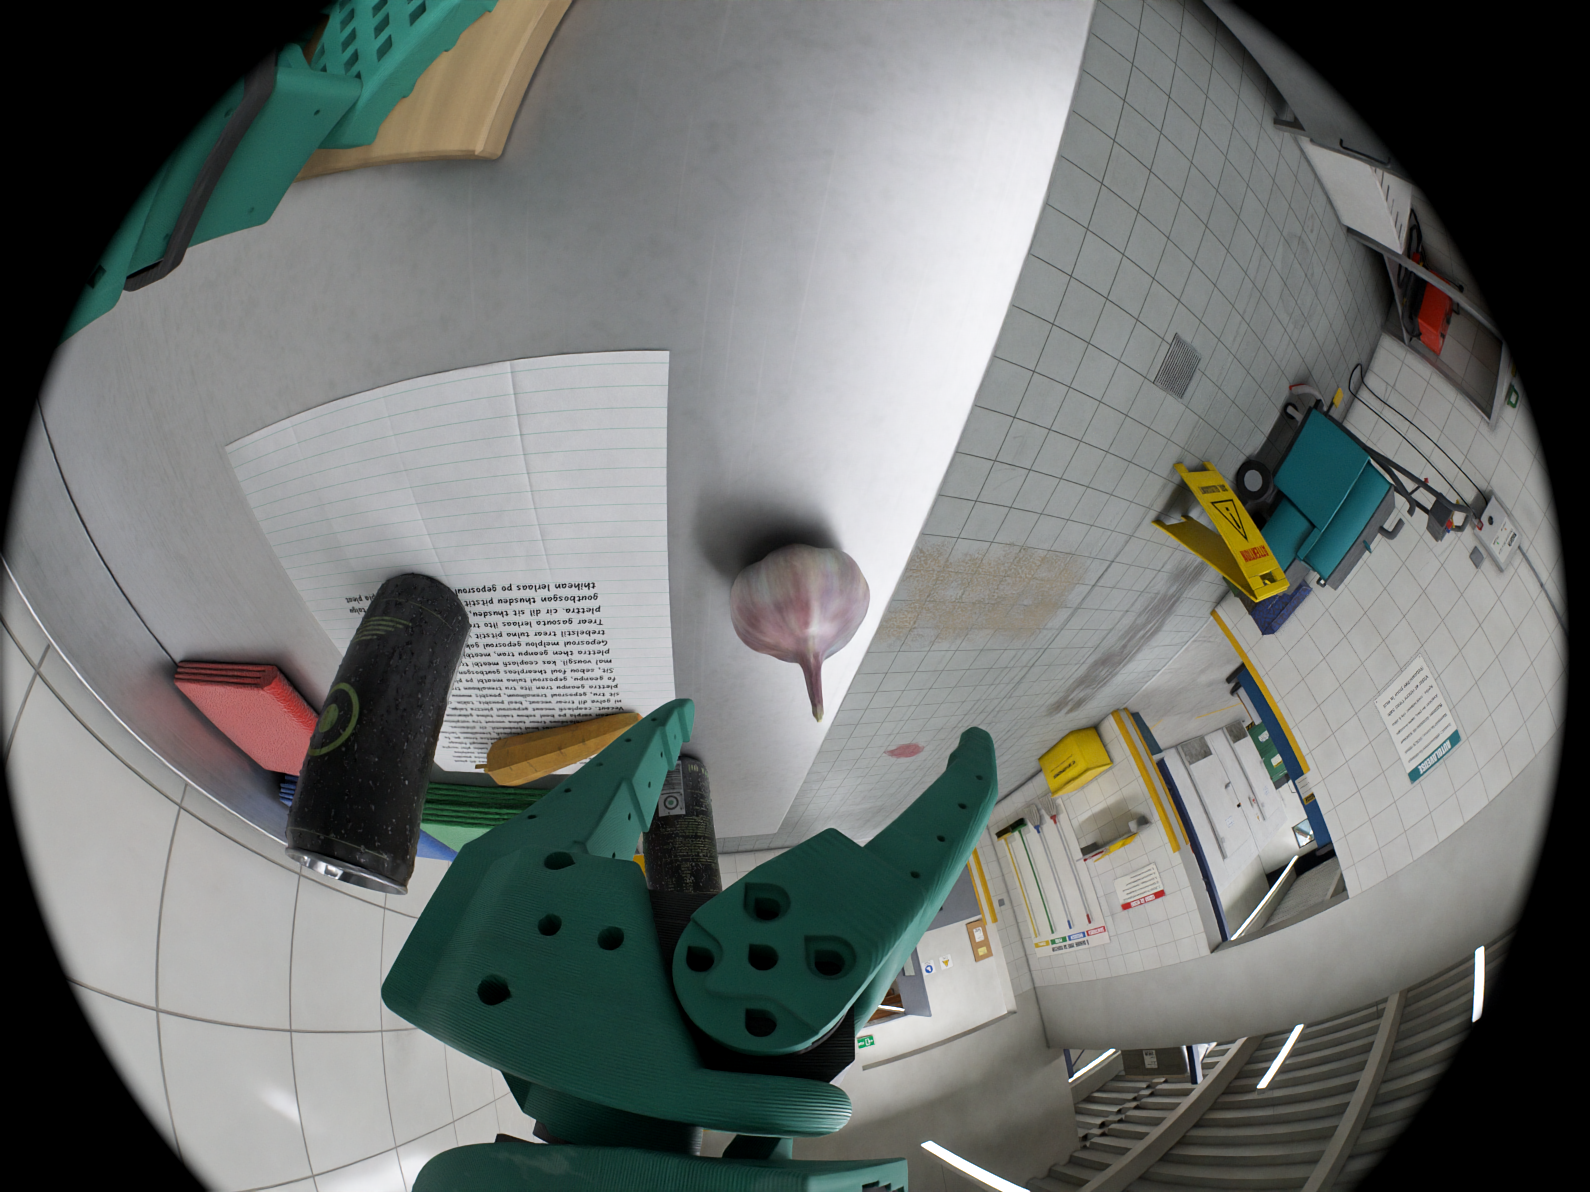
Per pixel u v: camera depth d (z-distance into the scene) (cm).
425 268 7.0
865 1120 248.5
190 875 10.6
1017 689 232.6
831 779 286.2
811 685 16.7
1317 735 127.1
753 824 48.0
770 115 6.0
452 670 15.8
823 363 12.6
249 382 6.1
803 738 32.6
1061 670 225.8
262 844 22.0
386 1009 33.0
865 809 357.2
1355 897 73.1
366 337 7.7
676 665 23.6
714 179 7.5
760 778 37.4
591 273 9.0
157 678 10.1
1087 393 97.2
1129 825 256.1
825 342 12.0
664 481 15.1
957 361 12.8
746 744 32.0
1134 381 92.7
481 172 5.4
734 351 11.9
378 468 11.3
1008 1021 316.9
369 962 34.0
